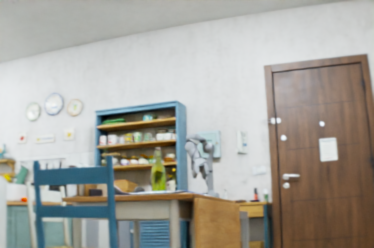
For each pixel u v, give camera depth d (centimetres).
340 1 436.2
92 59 528.0
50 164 516.7
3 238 239.1
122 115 494.6
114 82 510.1
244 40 465.8
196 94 471.8
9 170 537.4
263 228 418.6
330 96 422.5
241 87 456.2
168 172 461.7
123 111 467.5
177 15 470.7
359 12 428.3
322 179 409.0
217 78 467.4
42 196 283.3
